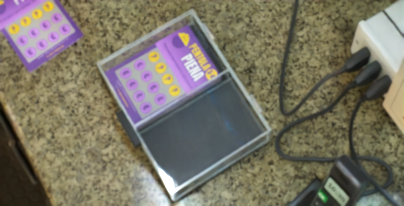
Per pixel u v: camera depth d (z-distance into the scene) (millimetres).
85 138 1139
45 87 1174
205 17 1235
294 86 1184
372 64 1070
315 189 1096
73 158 1125
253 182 1114
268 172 1121
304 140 1145
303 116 1162
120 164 1122
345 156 953
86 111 1158
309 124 1156
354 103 1173
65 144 1134
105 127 1147
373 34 1065
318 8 1247
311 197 1055
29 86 1175
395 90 493
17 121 1149
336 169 949
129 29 1222
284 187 1112
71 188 1104
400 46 1061
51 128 1145
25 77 1181
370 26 1074
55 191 1102
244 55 1206
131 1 1246
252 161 1128
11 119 1154
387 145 1144
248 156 1131
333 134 1150
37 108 1159
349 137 1098
